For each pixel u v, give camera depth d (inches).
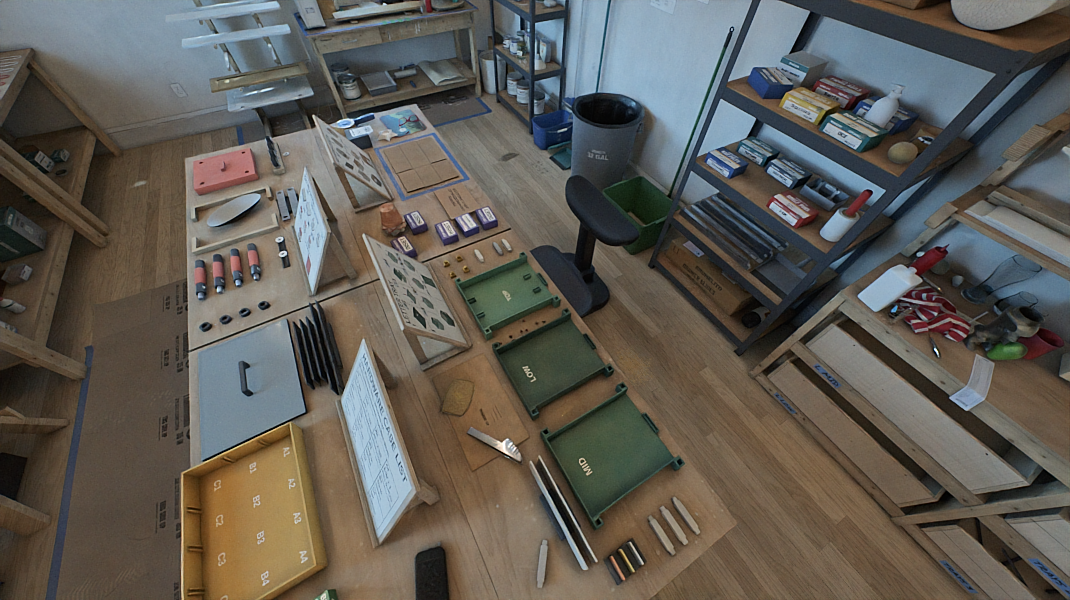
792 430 79.83
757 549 66.74
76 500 69.28
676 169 110.90
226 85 125.83
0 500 61.43
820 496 72.16
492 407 47.37
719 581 63.85
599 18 113.90
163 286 99.98
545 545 38.25
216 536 38.49
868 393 64.41
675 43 94.75
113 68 123.22
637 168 125.16
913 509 67.29
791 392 78.76
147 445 75.40
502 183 130.38
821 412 74.23
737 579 64.06
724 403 83.20
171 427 77.65
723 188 75.68
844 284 81.98
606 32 113.67
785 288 78.12
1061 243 45.48
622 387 48.64
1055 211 48.37
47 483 70.90
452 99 167.04
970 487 56.28
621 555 37.92
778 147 82.72
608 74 120.03
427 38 163.91
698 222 88.94
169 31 123.83
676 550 38.70
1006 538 54.86
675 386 85.43
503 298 57.96
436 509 40.53
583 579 37.09
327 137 66.97
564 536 38.44
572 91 140.20
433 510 40.47
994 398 50.47
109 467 72.79
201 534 38.57
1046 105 50.10
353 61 155.88
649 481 42.65
